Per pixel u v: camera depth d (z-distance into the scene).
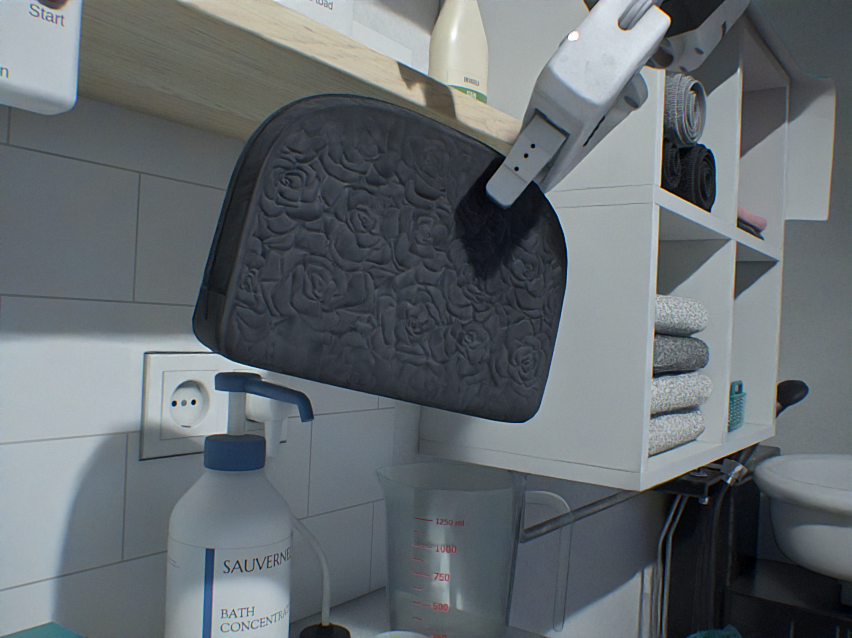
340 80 0.480
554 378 0.789
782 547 1.415
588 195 0.772
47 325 0.526
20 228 0.509
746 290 1.228
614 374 0.750
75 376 0.544
